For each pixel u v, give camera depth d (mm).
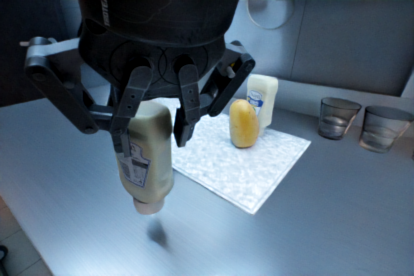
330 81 614
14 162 422
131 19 75
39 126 572
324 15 564
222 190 352
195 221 300
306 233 284
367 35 527
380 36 514
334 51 581
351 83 585
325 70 611
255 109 489
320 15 569
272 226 293
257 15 665
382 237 279
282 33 642
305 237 278
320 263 247
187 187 363
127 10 73
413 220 304
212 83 174
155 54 114
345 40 557
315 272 238
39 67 97
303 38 614
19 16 997
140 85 116
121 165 235
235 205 325
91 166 413
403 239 276
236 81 153
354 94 573
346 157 451
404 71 512
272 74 708
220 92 160
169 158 230
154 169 212
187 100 144
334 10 547
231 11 90
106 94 842
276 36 655
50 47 104
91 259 249
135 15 74
